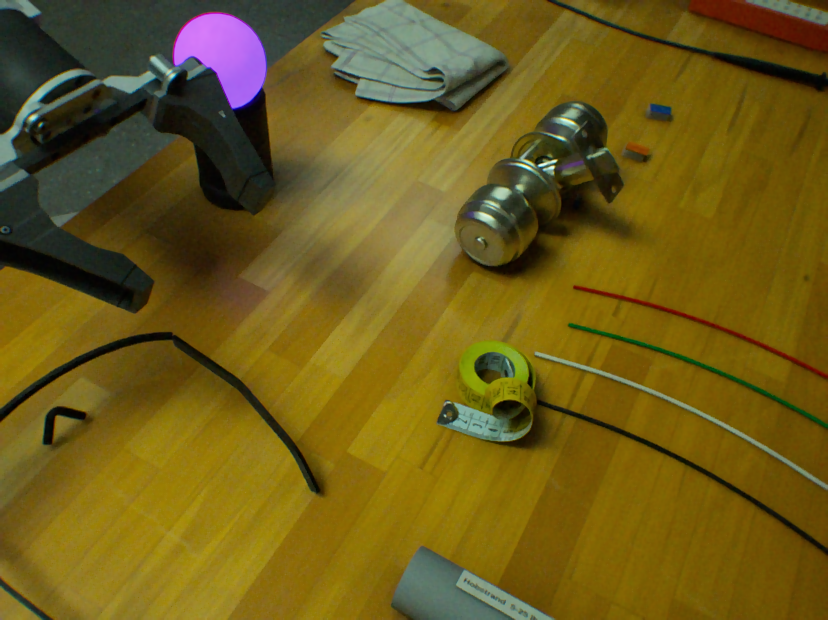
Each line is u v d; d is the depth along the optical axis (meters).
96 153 1.982
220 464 0.432
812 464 0.460
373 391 0.472
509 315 0.522
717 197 0.621
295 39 2.417
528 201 0.549
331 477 0.431
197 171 0.598
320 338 0.497
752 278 0.562
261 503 0.418
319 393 0.468
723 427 0.472
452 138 0.650
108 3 2.474
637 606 0.395
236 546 0.401
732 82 0.738
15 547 0.393
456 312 0.520
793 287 0.559
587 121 0.517
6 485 0.415
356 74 0.682
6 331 0.483
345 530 0.411
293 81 0.688
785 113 0.709
